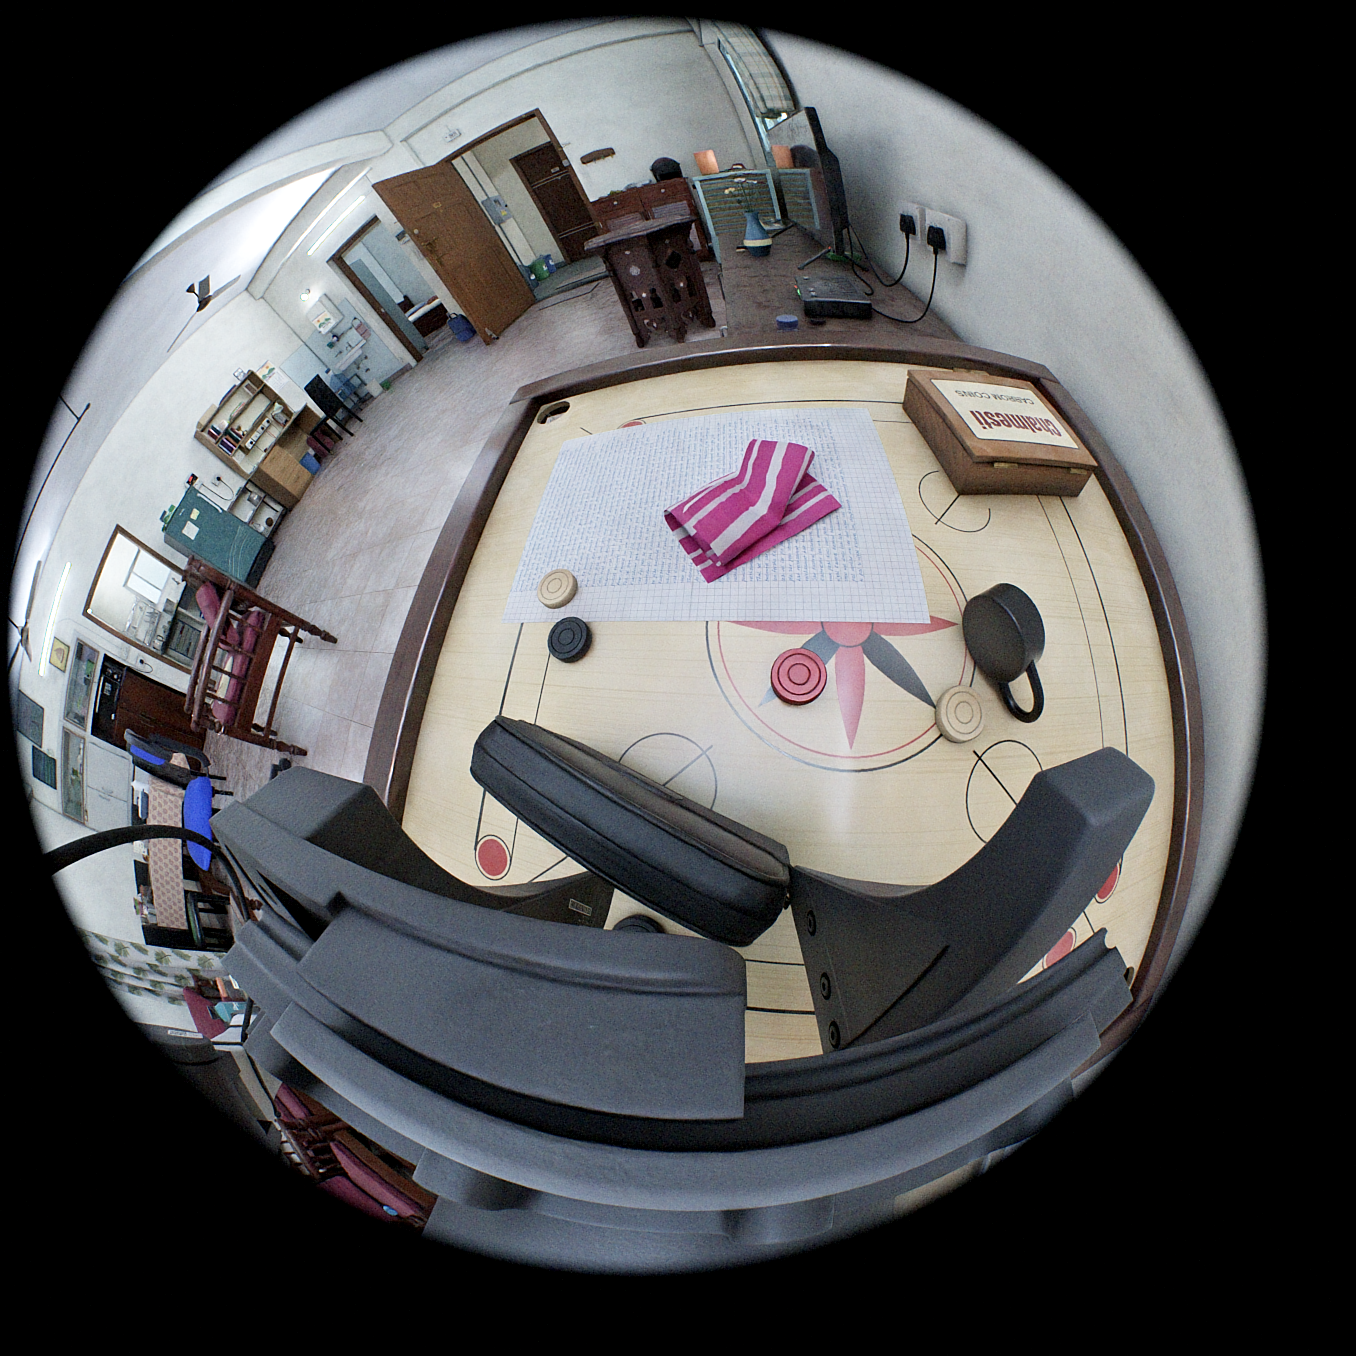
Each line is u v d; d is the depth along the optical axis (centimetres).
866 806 16.0
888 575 19.9
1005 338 25.5
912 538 20.1
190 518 181.8
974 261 21.3
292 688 158.0
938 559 19.1
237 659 106.2
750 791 18.4
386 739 25.6
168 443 147.1
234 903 59.8
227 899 109.3
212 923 121.1
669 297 129.6
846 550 21.4
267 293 176.2
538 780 11.8
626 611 24.9
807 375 28.9
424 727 27.1
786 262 63.9
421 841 23.4
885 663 18.3
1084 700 12.2
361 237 194.1
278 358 253.3
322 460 354.3
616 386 37.1
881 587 19.8
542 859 20.3
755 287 58.9
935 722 16.2
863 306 41.6
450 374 264.3
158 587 269.8
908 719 16.8
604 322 198.2
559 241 339.8
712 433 29.0
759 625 21.6
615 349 171.5
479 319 242.0
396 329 315.0
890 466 22.5
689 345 33.5
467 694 26.8
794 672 19.2
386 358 343.4
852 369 27.6
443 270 186.5
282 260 138.5
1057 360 17.0
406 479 191.1
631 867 9.9
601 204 168.9
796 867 10.9
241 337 183.0
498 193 246.8
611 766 14.0
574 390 38.4
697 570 24.3
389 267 405.2
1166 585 8.3
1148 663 9.6
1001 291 20.1
